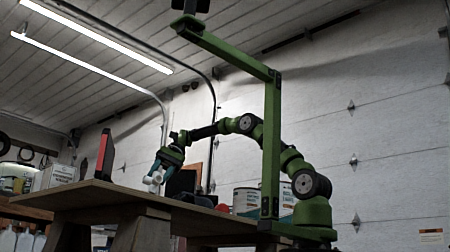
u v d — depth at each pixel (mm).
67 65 6775
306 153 4781
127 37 5345
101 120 8676
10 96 8131
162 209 1184
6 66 6957
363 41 4748
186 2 931
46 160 9725
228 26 5461
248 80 5978
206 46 946
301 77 5192
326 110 4765
